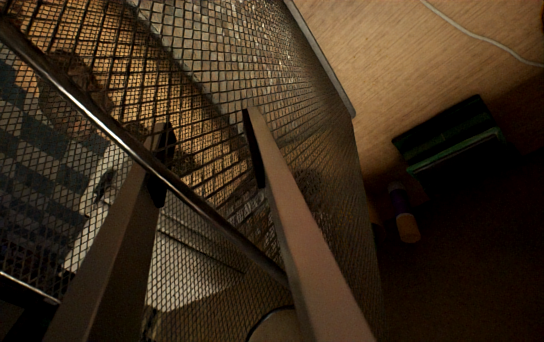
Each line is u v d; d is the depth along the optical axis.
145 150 0.058
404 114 0.327
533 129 0.311
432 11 0.254
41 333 4.838
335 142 0.204
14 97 1.469
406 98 0.314
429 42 0.271
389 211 0.440
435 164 0.272
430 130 0.324
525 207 0.319
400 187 0.385
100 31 0.063
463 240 0.356
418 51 0.279
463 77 0.287
